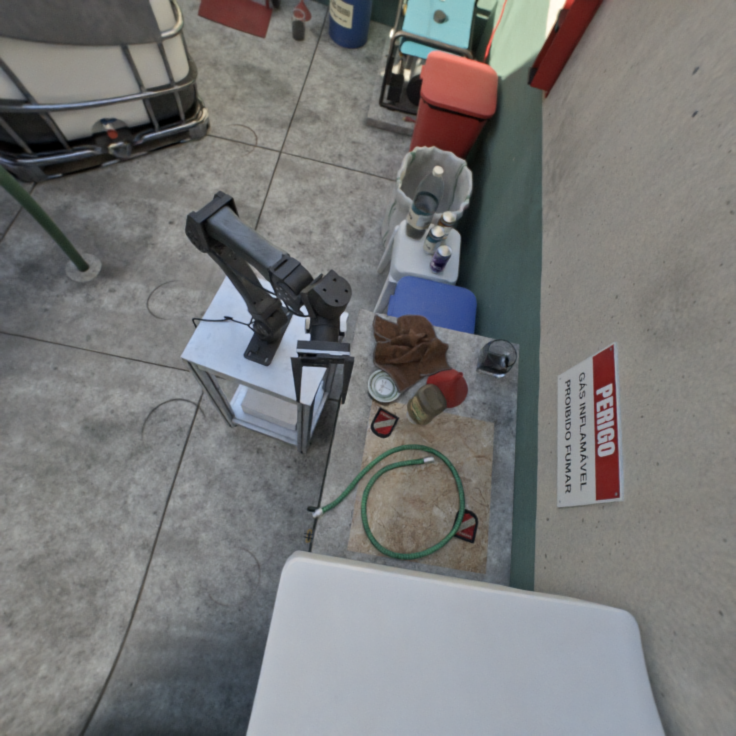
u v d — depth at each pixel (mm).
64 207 2148
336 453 1111
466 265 2124
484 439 1187
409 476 1119
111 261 2089
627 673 611
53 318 1950
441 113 2061
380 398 1168
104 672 1553
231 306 1227
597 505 811
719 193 687
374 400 1175
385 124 2633
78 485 1736
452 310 1663
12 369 1848
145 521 1731
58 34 1788
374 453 1125
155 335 2000
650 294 785
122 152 2264
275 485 1857
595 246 1005
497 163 1958
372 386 1178
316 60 2793
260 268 834
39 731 1507
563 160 1269
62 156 2106
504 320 1474
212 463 1848
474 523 1103
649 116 905
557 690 588
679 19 931
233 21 2775
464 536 1087
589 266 1014
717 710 567
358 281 2271
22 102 1912
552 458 1002
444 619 596
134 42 1881
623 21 1132
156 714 1537
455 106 2002
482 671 581
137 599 1639
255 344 1179
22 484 1707
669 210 779
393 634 580
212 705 1564
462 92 2028
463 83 2050
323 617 574
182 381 1946
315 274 2244
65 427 1802
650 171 856
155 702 1546
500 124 2038
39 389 1837
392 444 1141
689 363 665
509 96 1980
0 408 1790
